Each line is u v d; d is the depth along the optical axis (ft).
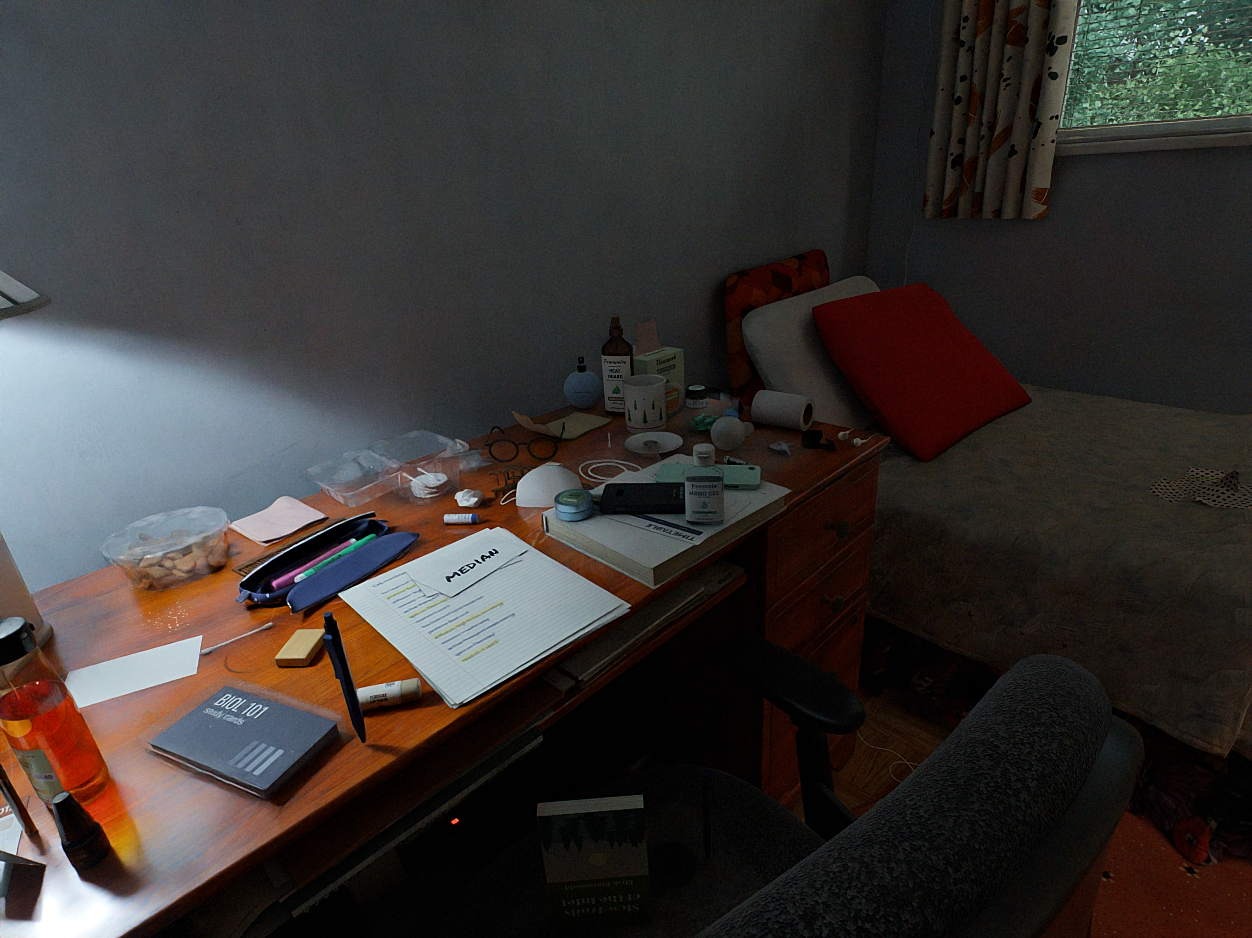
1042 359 7.250
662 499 3.009
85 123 2.901
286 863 1.899
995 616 4.679
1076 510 4.613
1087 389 7.052
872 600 5.295
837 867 1.076
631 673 4.455
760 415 4.202
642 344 4.765
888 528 5.119
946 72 6.706
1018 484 5.020
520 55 4.281
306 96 3.477
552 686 2.504
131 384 3.237
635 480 3.344
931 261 7.705
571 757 4.407
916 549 4.997
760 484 3.226
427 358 4.320
